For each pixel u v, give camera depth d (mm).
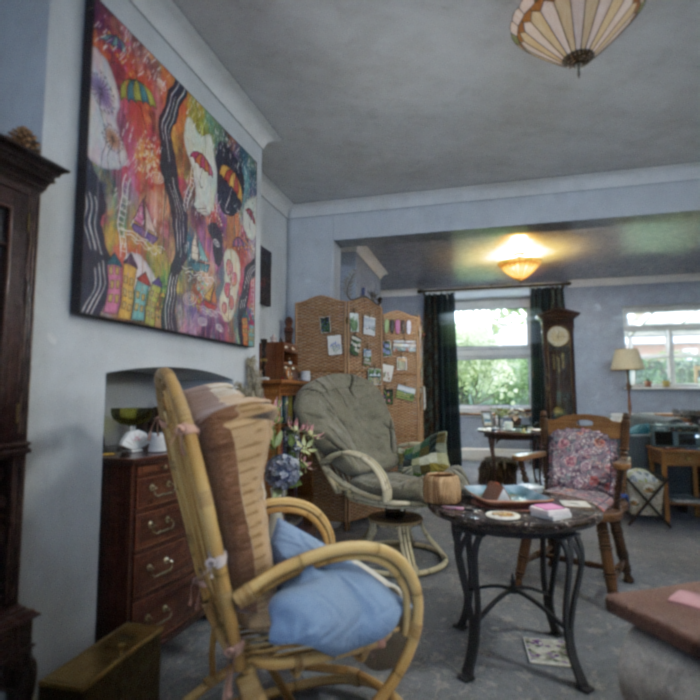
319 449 3173
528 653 1987
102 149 1649
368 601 1228
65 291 1535
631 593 1344
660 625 1176
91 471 1618
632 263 6020
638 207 3513
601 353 6784
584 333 6860
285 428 3244
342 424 3330
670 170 3441
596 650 2026
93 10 1630
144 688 1547
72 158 1575
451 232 3879
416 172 3520
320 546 1299
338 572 1243
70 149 1568
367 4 1997
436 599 2530
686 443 4136
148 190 1876
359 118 2826
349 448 3197
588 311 6872
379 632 1219
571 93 2595
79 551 1561
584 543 3462
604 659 1957
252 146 2860
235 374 2589
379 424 3596
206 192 2281
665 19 2082
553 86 2535
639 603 1280
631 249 5431
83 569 1575
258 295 2886
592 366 6798
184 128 2121
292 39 2193
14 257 1291
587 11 1763
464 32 2154
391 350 4695
